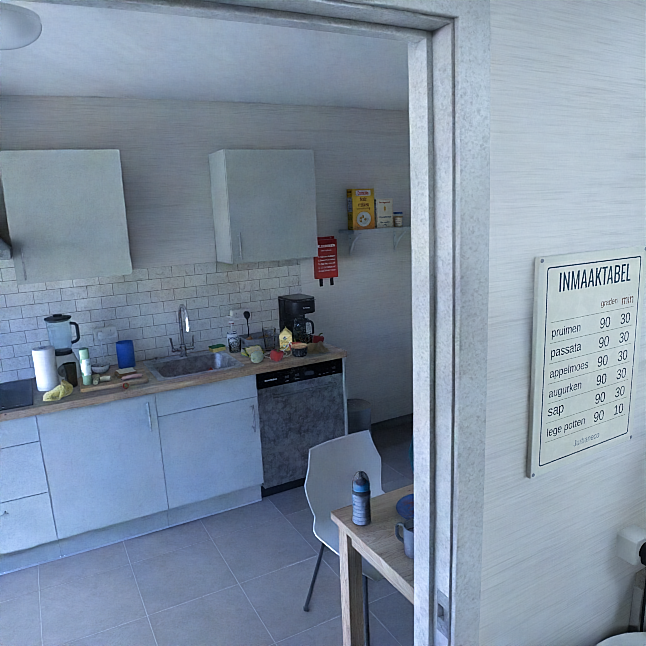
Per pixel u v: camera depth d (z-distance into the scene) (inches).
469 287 34.83
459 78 31.91
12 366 125.26
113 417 115.21
